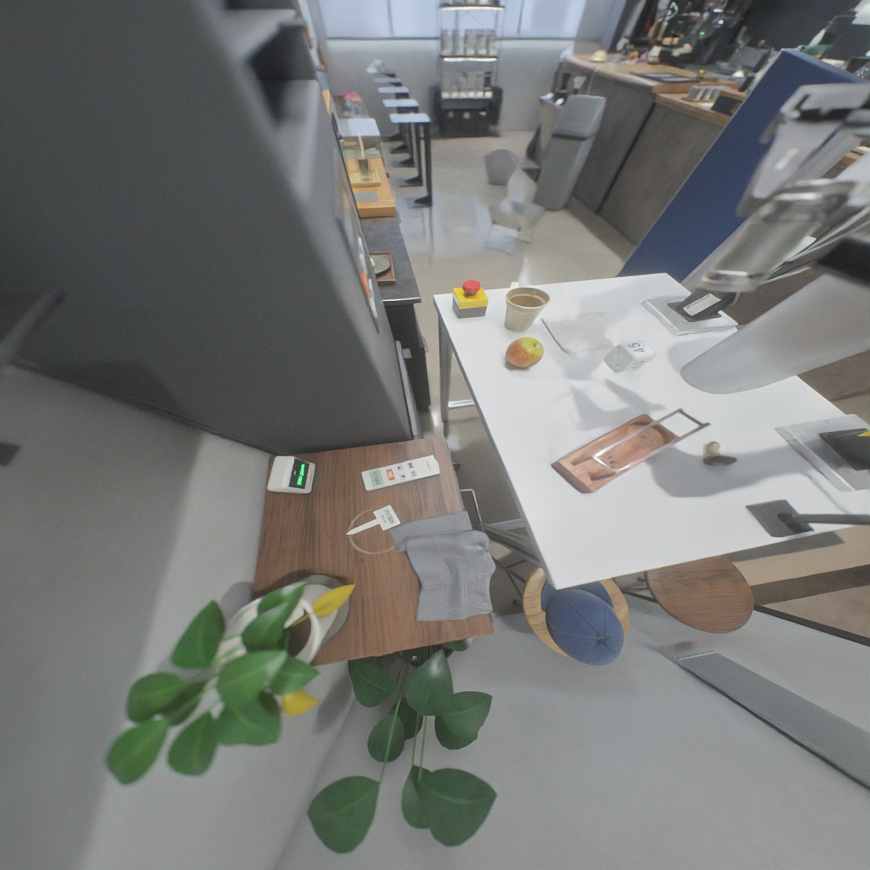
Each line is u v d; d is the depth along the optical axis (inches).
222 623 9.88
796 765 15.04
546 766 16.95
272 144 4.35
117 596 9.80
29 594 7.81
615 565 13.56
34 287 5.98
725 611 26.95
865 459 15.59
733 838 12.43
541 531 14.38
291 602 10.97
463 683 26.07
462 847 13.51
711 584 28.22
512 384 19.73
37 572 8.05
